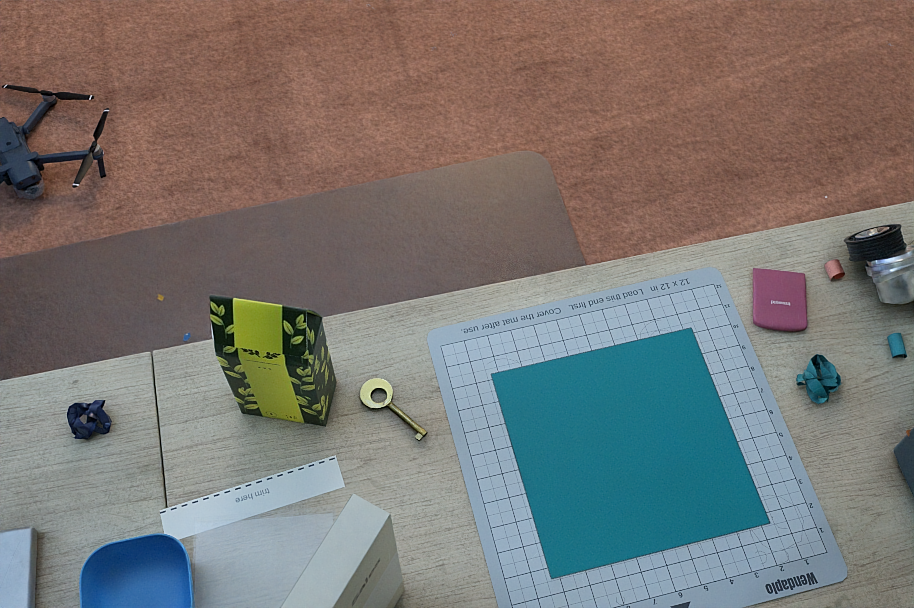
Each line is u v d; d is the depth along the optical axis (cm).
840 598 101.8
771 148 218.9
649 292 117.7
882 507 106.1
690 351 114.3
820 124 221.8
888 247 114.3
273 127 221.9
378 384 112.1
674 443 109.3
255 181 215.4
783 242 120.8
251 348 97.2
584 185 214.7
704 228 209.7
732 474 107.7
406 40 233.1
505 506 106.2
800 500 106.4
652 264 119.5
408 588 102.4
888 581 102.6
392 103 224.8
